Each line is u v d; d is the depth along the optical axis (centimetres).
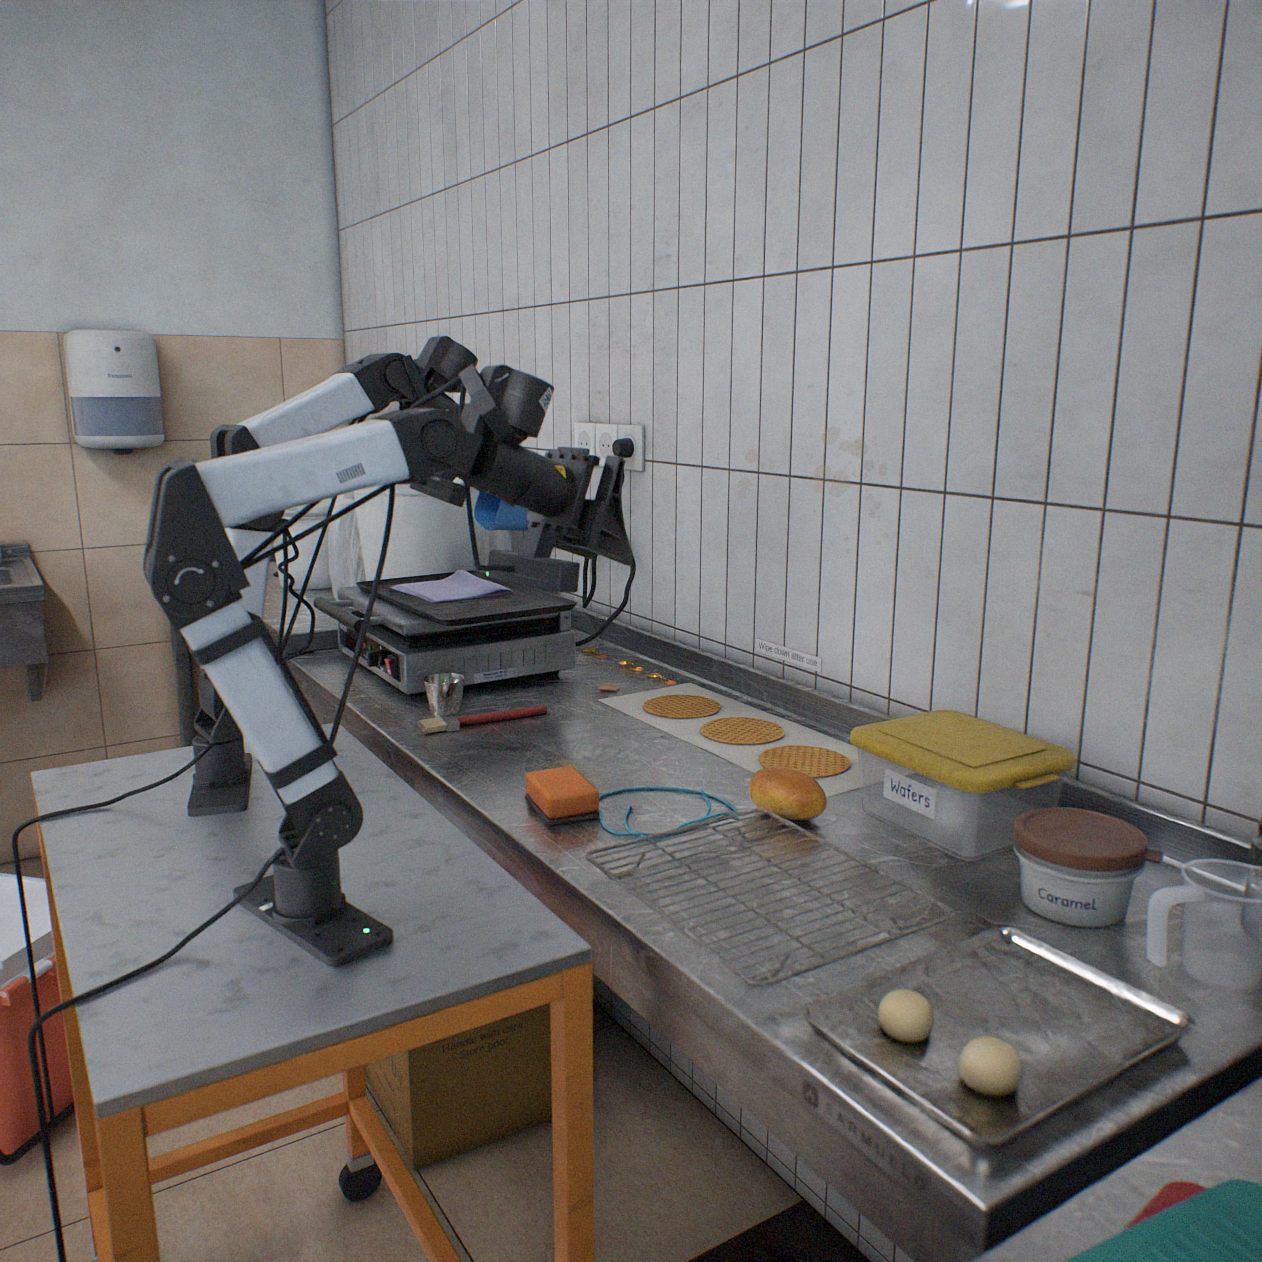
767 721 162.8
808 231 155.1
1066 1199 72.1
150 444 296.7
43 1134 91.3
